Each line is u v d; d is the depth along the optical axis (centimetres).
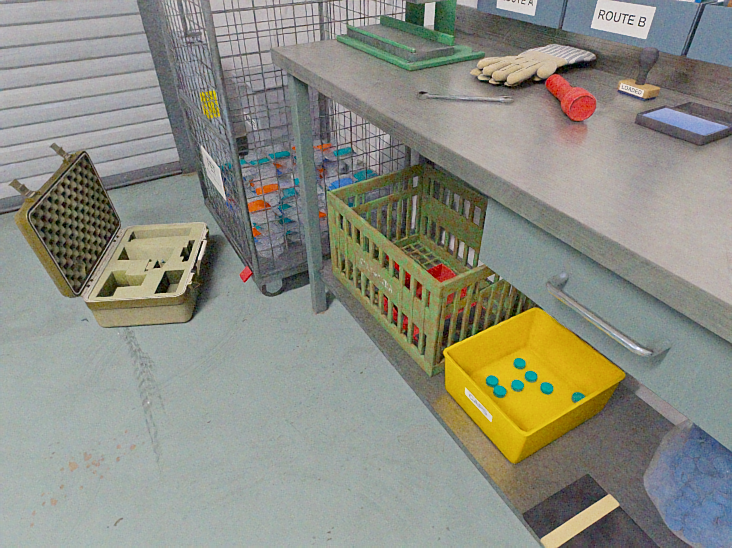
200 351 157.0
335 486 120.4
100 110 226.8
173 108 239.2
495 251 74.0
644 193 59.8
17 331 165.5
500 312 125.3
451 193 147.2
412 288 115.8
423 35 113.7
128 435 132.8
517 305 130.1
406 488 119.8
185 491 120.0
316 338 160.9
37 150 222.6
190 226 192.7
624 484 100.9
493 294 118.8
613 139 73.0
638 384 119.9
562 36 106.2
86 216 168.6
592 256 54.7
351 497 118.2
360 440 130.5
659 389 56.3
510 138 73.9
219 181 165.1
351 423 134.7
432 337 115.5
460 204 145.2
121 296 159.0
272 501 117.7
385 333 136.3
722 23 77.3
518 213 62.8
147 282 164.8
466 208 157.2
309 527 112.7
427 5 142.9
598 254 53.9
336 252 150.4
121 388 145.6
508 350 127.3
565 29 101.0
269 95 205.5
